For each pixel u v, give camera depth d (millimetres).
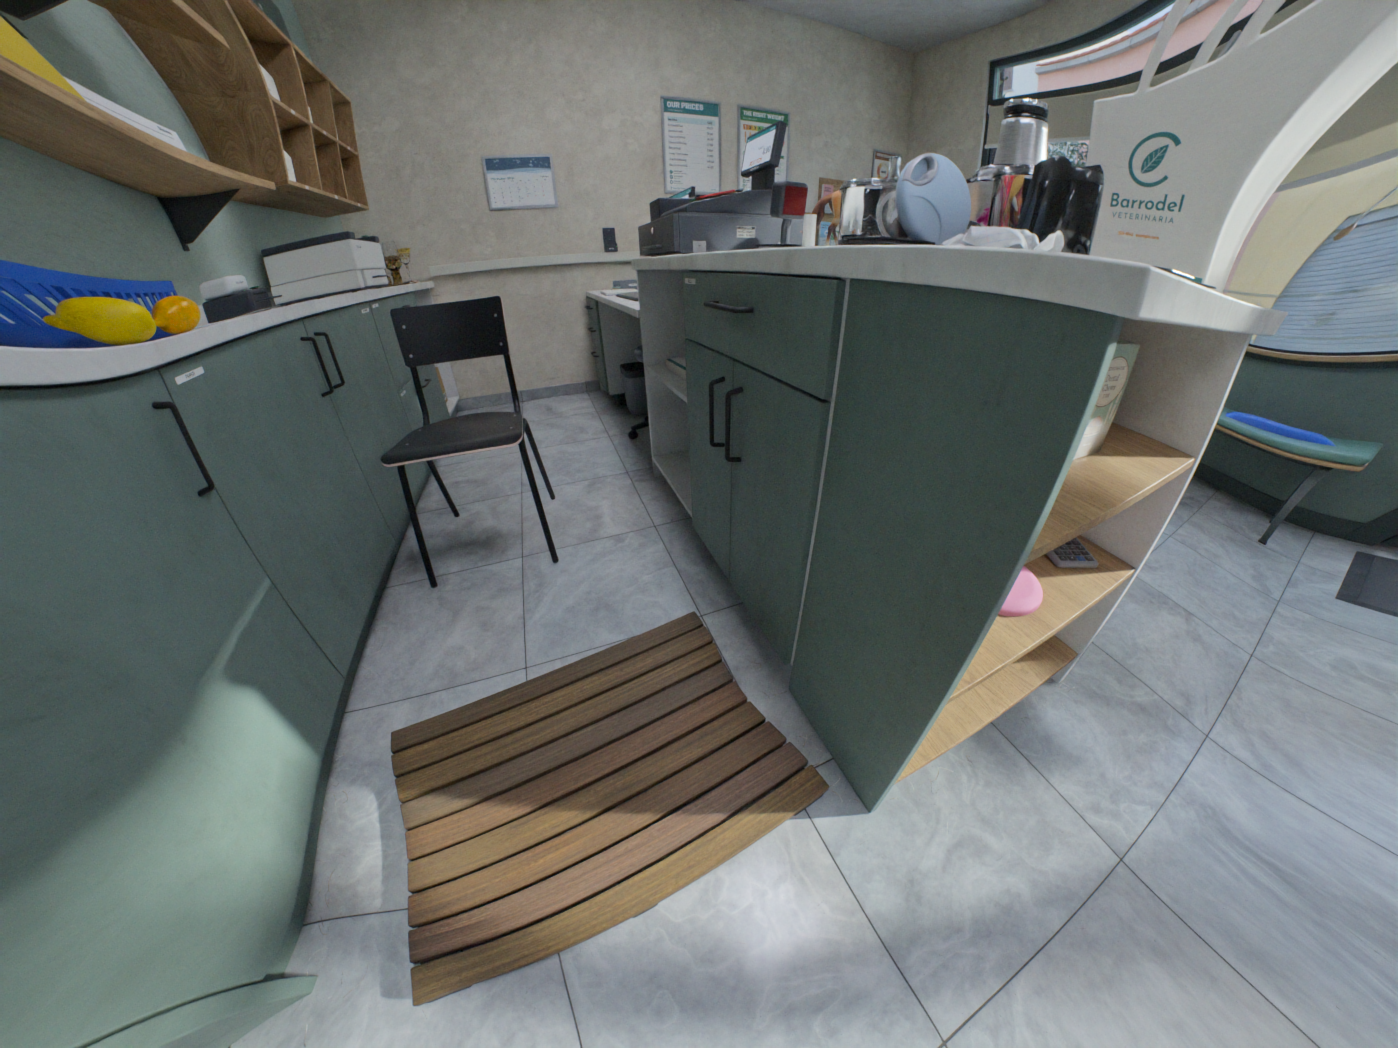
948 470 427
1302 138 326
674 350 1655
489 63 1937
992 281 319
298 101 1139
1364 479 1211
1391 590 1007
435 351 1311
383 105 1833
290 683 650
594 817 699
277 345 802
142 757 328
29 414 310
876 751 655
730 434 926
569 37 2010
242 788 440
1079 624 844
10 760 271
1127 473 521
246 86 901
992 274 317
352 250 1358
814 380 591
